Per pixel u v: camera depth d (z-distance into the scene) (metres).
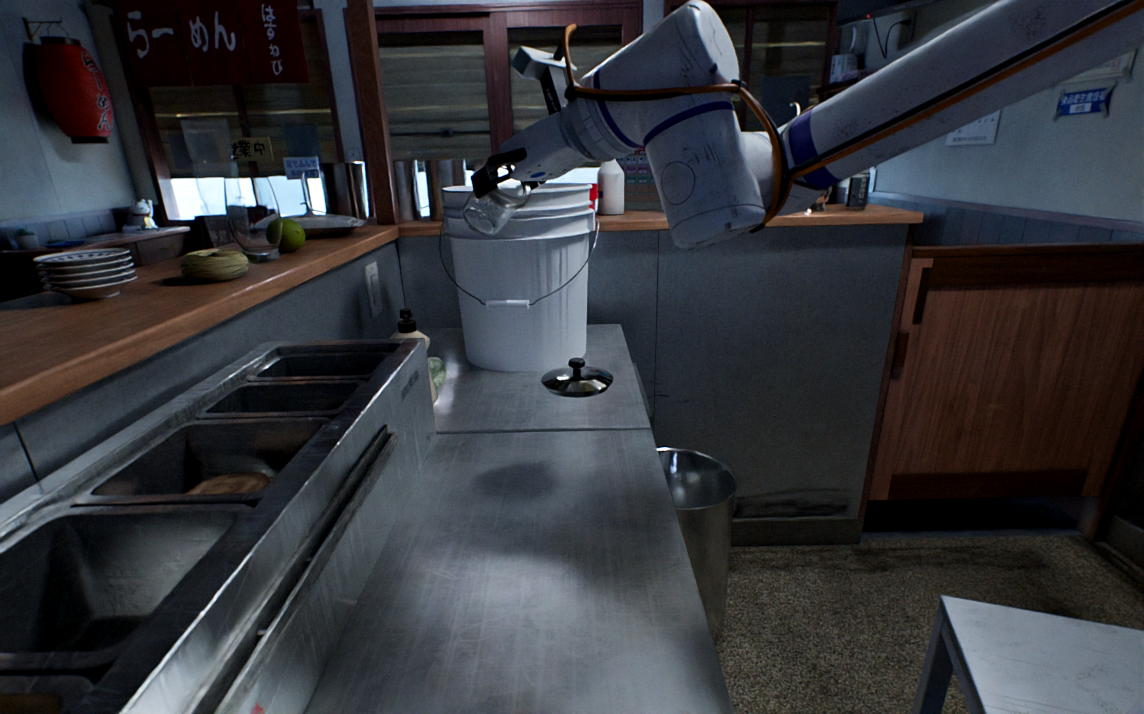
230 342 0.785
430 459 0.838
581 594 0.573
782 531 1.848
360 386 0.696
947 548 1.836
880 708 1.319
